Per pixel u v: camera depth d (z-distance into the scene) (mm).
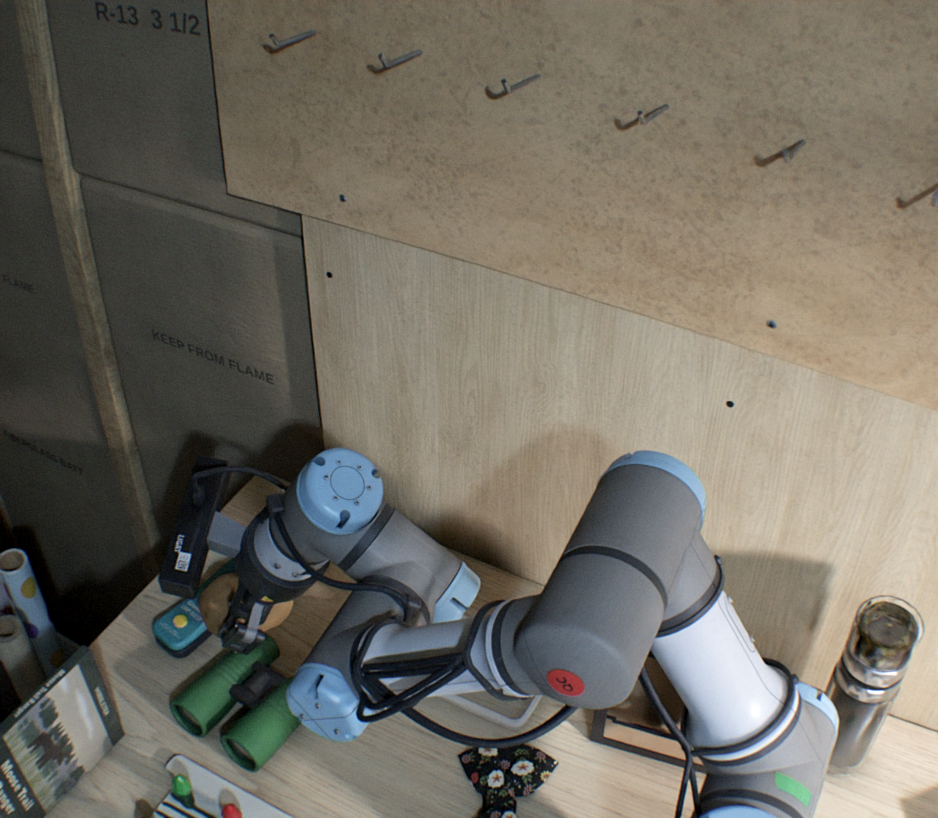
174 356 1362
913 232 771
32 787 933
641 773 1016
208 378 1352
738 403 955
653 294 920
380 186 997
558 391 1050
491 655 687
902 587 975
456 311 1056
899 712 1065
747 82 772
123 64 1112
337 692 764
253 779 1009
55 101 1197
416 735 1052
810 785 780
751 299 875
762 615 1084
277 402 1310
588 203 901
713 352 938
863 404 891
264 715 1015
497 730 1057
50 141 1232
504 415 1103
